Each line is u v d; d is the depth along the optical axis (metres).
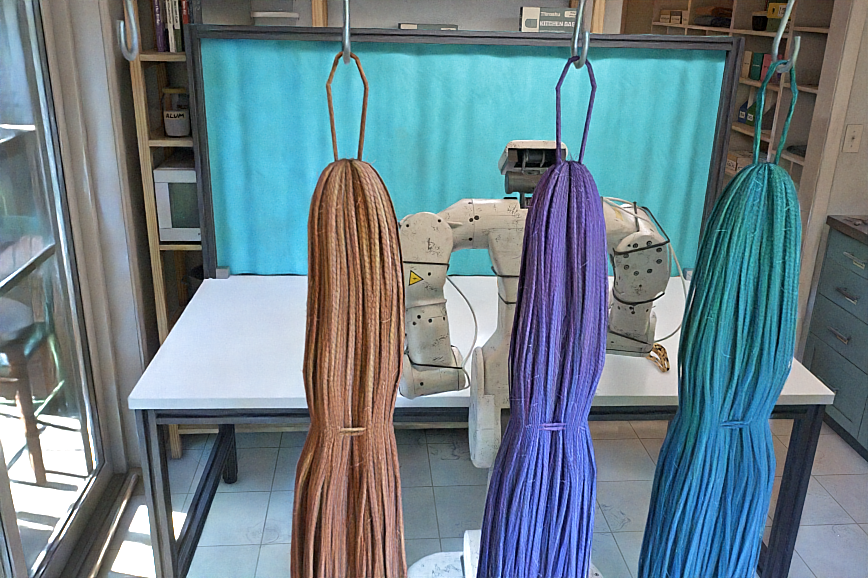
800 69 3.996
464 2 2.930
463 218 1.530
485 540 0.560
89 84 2.513
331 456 0.516
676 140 2.645
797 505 2.113
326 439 0.514
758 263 0.500
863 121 3.223
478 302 2.522
